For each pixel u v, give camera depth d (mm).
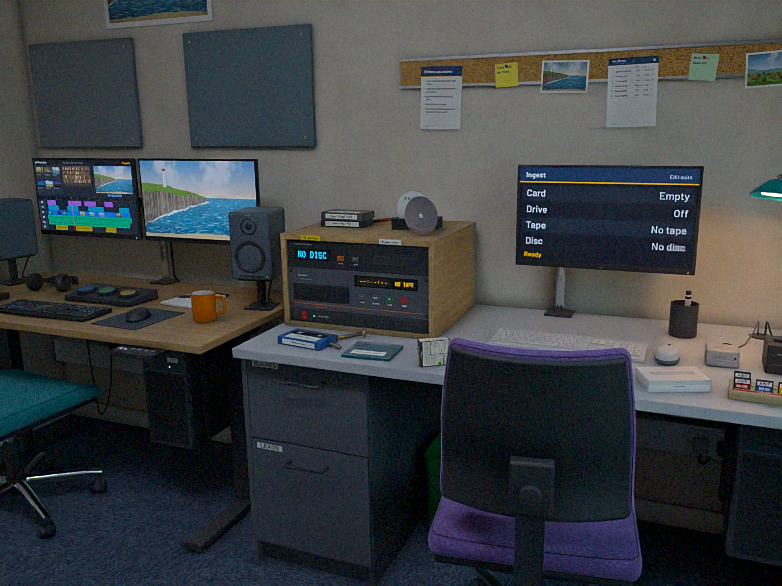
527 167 2220
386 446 2145
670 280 2283
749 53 2052
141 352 2132
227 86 2728
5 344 2908
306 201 2732
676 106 2167
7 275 3114
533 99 2325
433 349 1880
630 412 1375
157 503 2641
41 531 2402
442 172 2498
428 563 2256
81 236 3216
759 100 2079
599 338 2056
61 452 3070
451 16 2368
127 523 2510
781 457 1689
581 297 2405
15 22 3059
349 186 2648
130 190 2795
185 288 2853
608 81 2213
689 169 2044
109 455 3035
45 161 2933
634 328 2212
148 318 2399
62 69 3020
